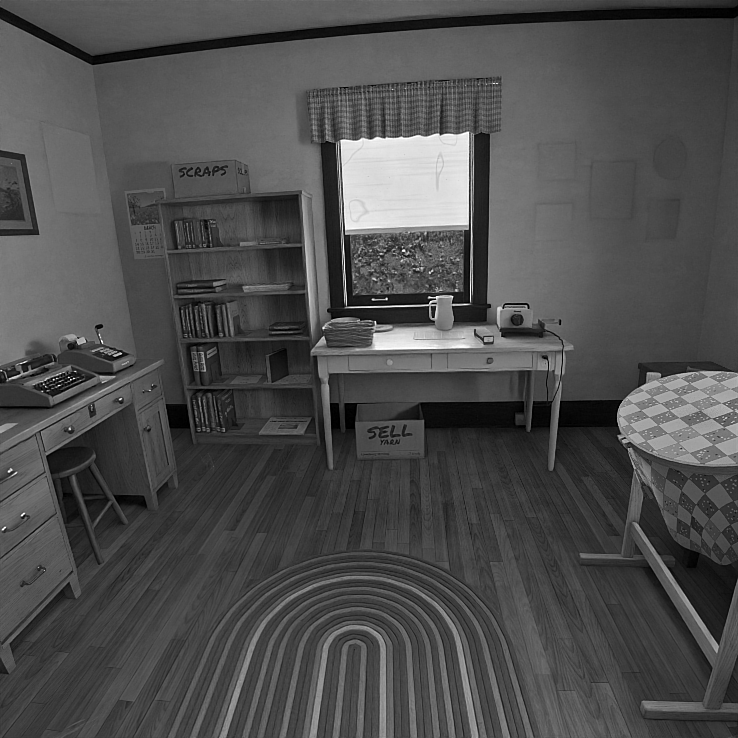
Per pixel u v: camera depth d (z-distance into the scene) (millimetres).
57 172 2597
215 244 2901
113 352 2266
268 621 1669
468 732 1241
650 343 3034
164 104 2902
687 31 2521
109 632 1630
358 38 2701
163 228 2805
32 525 1587
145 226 3127
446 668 1450
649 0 2428
